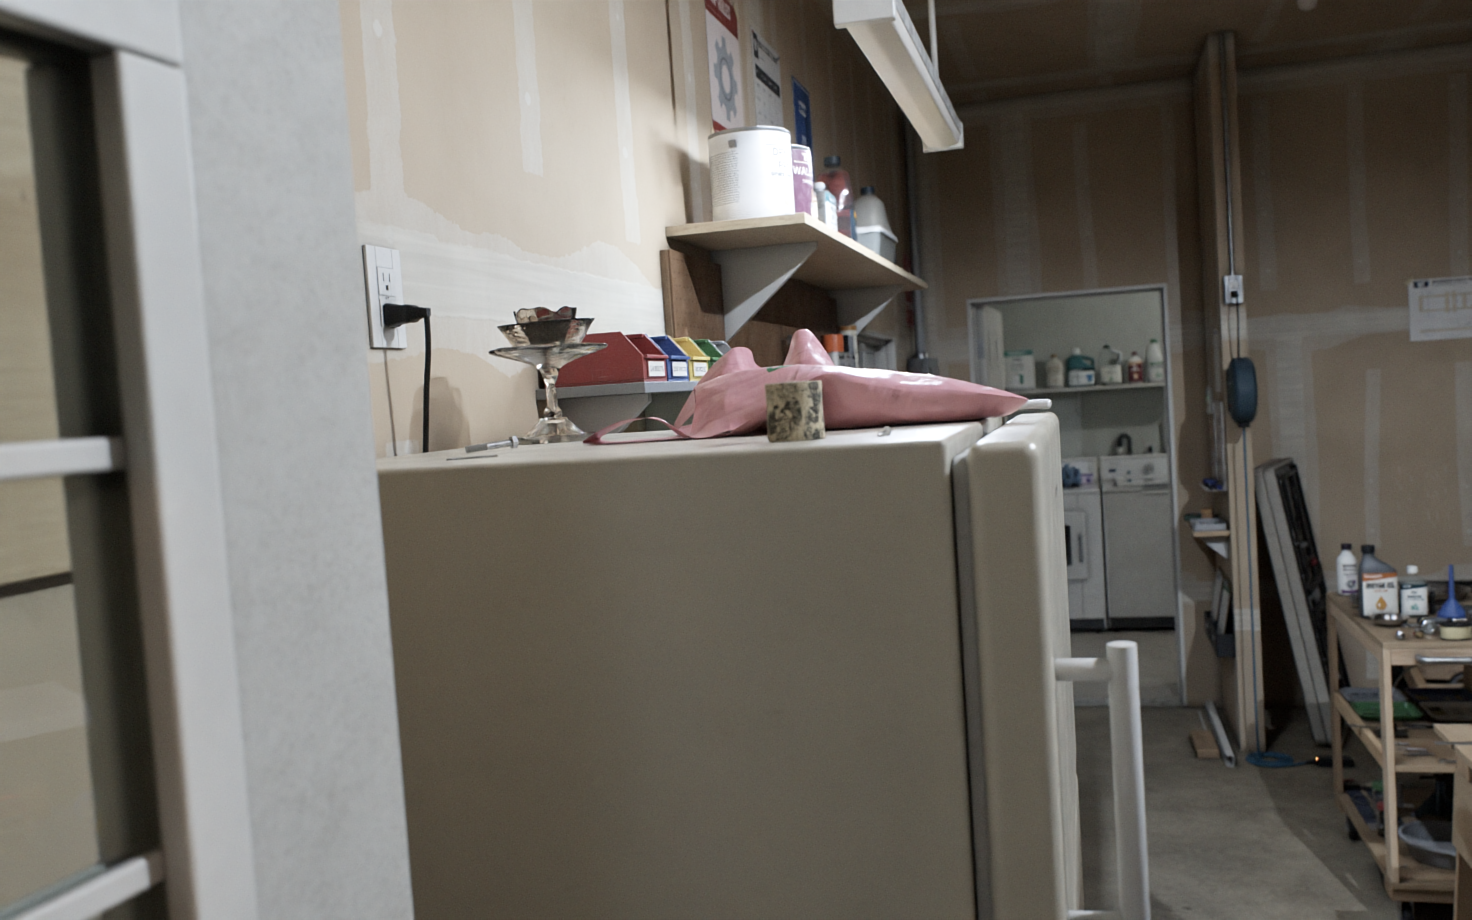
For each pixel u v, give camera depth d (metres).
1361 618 3.776
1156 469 8.209
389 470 1.025
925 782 0.926
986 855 0.930
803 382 1.032
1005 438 0.926
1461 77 5.505
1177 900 3.817
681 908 0.983
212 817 0.616
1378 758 3.562
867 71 4.910
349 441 0.752
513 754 1.012
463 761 1.024
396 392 1.422
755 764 0.959
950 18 4.630
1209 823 4.441
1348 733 5.394
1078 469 7.976
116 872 0.581
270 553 0.678
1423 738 3.674
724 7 2.878
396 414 1.419
